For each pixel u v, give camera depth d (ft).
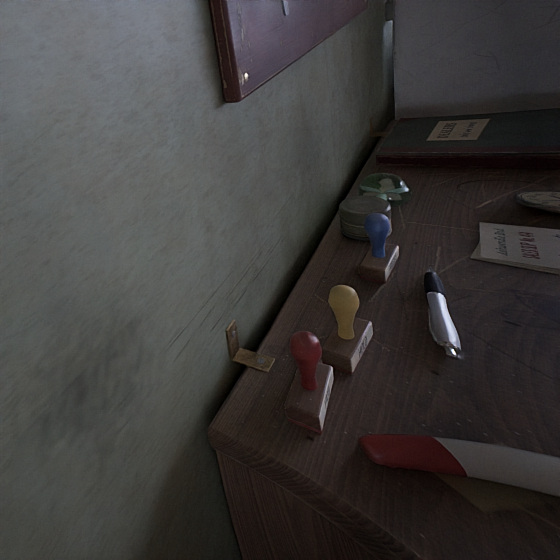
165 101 1.232
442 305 1.514
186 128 1.313
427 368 1.364
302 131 2.019
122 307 1.122
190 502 1.399
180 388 1.332
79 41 0.987
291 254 1.964
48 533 0.962
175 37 1.258
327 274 1.839
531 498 1.139
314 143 2.147
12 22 0.857
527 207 1.956
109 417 1.098
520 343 1.430
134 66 1.130
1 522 0.870
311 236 2.157
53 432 0.964
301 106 2.002
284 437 1.249
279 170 1.832
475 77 3.025
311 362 1.242
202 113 1.376
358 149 2.787
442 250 1.808
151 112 1.188
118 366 1.117
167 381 1.279
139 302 1.172
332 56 2.337
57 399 0.970
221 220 1.483
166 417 1.283
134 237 1.150
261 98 1.684
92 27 1.016
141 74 1.151
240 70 1.415
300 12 1.803
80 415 1.023
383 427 1.233
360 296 1.671
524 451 1.157
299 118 1.987
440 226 1.948
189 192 1.335
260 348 1.574
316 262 1.933
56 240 0.955
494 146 2.348
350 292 1.376
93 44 1.020
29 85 0.890
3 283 0.859
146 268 1.190
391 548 1.066
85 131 1.009
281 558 1.374
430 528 1.081
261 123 1.690
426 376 1.344
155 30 1.189
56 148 0.947
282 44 1.667
